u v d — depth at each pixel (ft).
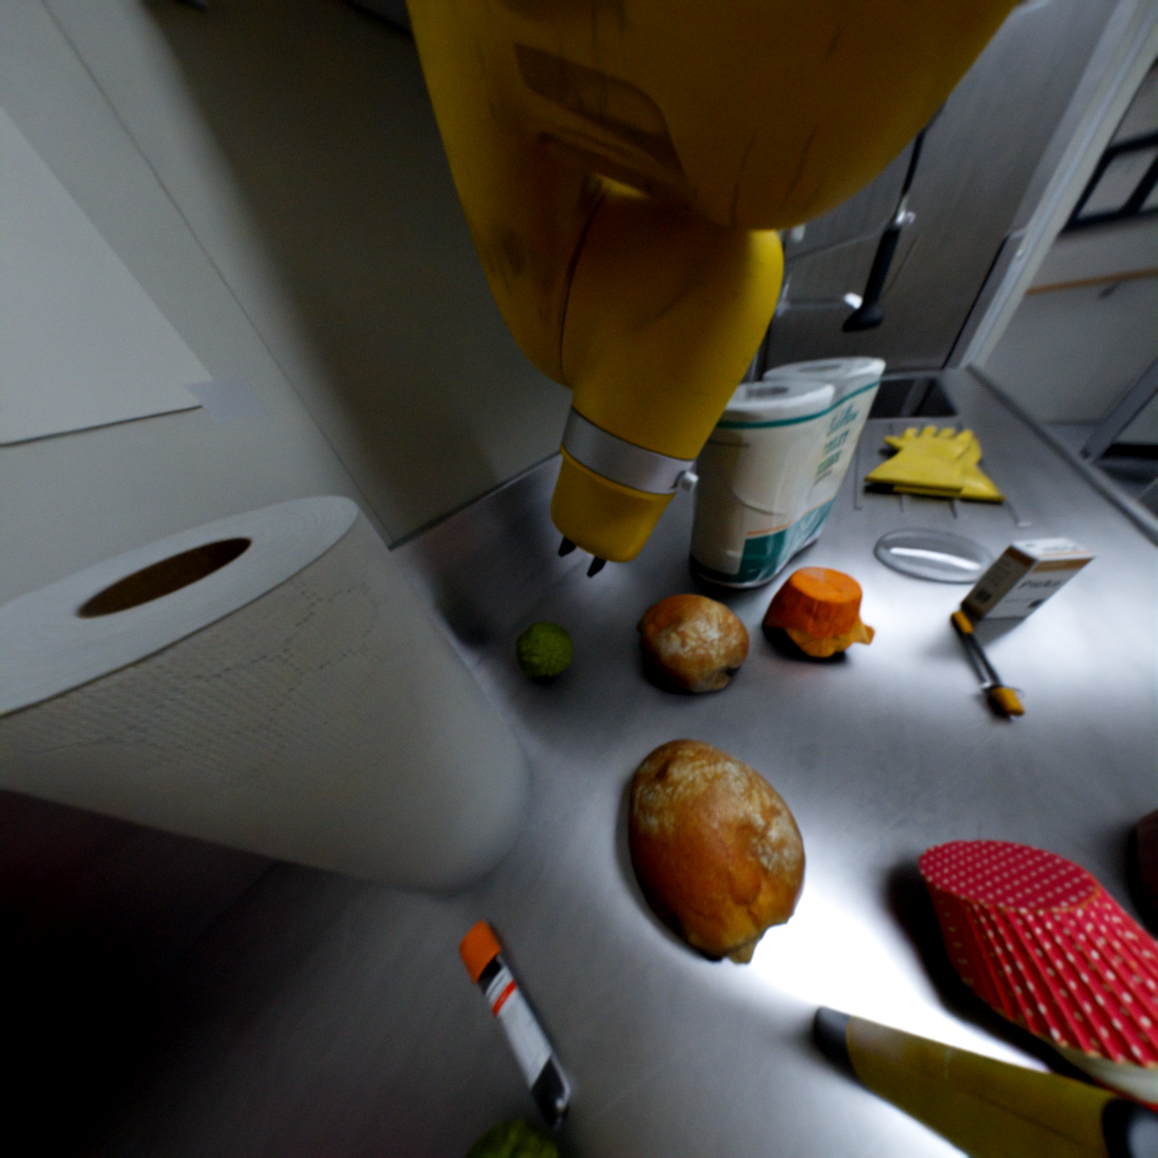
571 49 0.193
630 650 1.080
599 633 1.164
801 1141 0.413
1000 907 0.407
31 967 0.499
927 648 0.915
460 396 0.886
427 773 0.444
